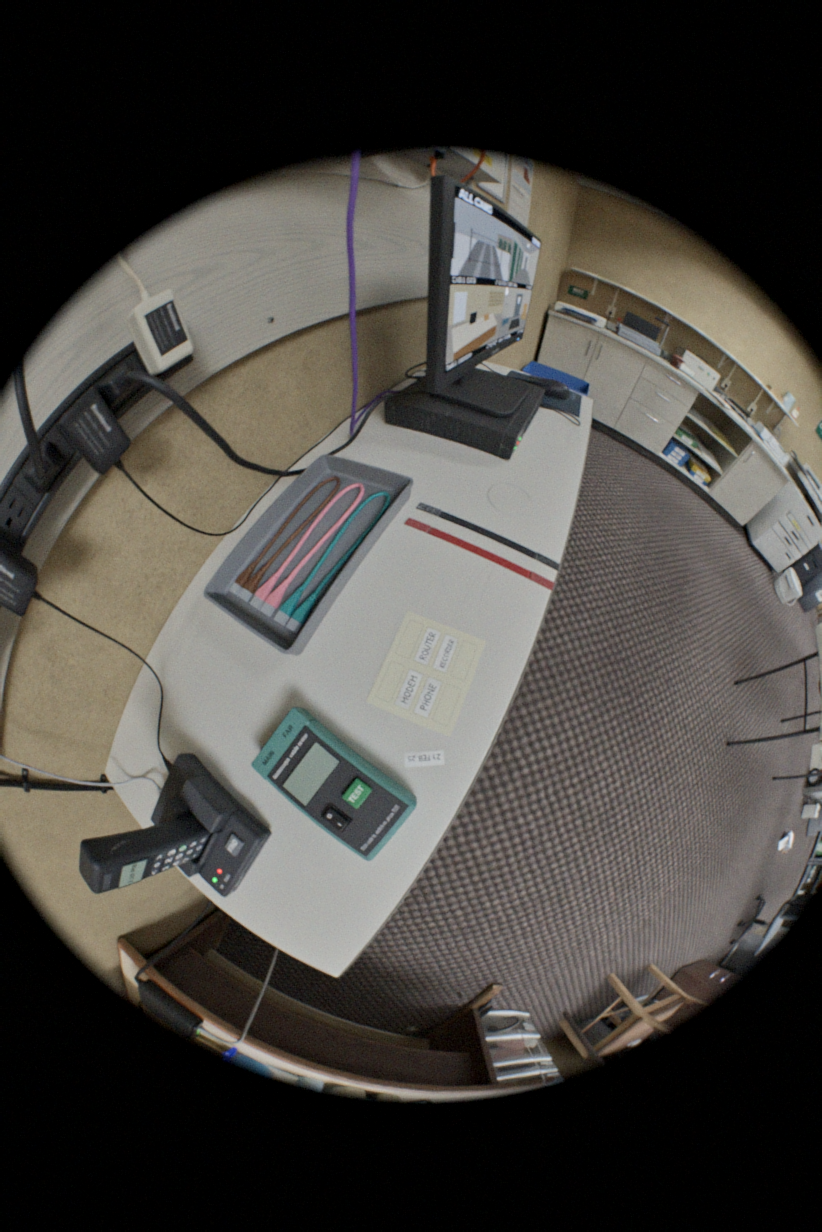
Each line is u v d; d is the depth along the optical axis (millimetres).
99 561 163
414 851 208
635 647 1106
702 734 936
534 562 313
